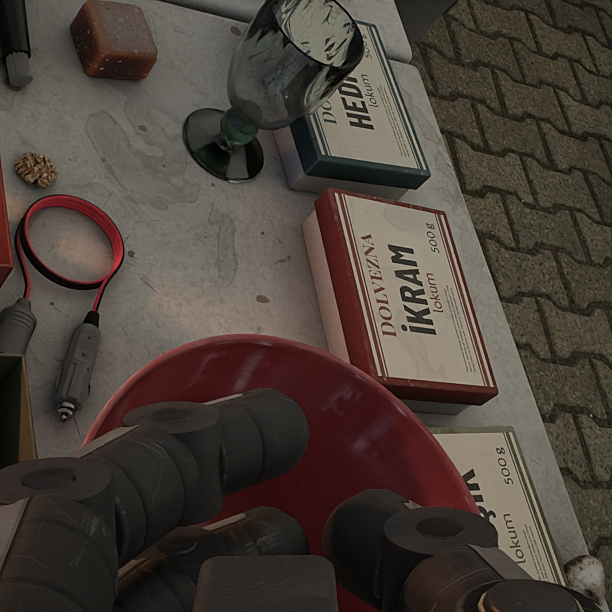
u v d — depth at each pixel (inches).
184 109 37.06
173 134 36.15
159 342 31.46
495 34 111.83
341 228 35.14
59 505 7.09
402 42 46.60
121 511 7.76
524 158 102.55
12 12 33.27
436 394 34.14
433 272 36.50
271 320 34.27
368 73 40.38
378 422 27.41
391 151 38.68
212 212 35.29
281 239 36.39
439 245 37.42
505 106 105.66
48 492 7.37
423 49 102.85
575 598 8.04
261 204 36.73
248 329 33.56
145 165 34.74
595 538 80.91
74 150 33.44
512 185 99.00
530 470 37.21
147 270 32.58
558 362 89.57
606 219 104.86
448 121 98.70
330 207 35.53
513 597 7.79
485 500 32.37
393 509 9.85
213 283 33.74
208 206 35.33
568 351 90.80
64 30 35.87
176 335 31.92
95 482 7.54
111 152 34.23
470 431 33.56
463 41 107.33
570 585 34.05
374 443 27.71
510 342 40.17
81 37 35.30
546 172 103.28
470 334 35.90
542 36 116.81
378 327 33.69
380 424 27.41
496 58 109.15
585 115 113.04
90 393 29.34
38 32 35.18
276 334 34.08
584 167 107.67
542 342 89.54
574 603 7.78
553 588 7.94
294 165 37.71
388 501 10.05
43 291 30.19
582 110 113.24
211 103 37.97
